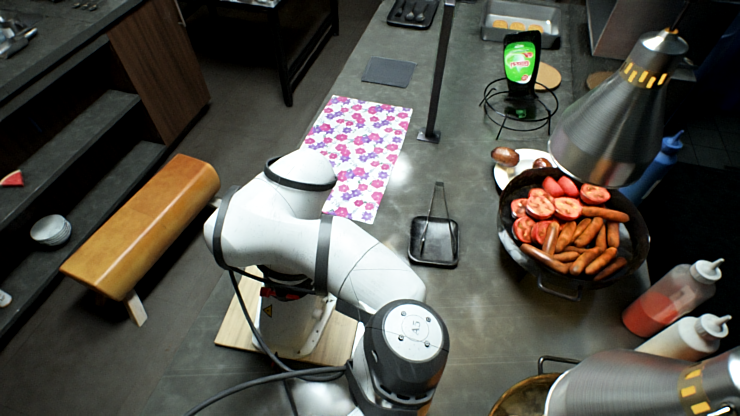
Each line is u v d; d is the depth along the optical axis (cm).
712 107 285.7
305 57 294.2
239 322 89.7
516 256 88.4
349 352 85.3
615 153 67.2
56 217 196.6
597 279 84.3
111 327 185.4
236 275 98.6
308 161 67.6
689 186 237.0
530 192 97.7
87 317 188.5
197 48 339.6
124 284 169.4
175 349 178.8
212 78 311.5
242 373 83.9
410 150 126.4
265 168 64.8
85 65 202.4
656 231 216.7
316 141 129.1
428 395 44.4
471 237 105.3
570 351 86.5
